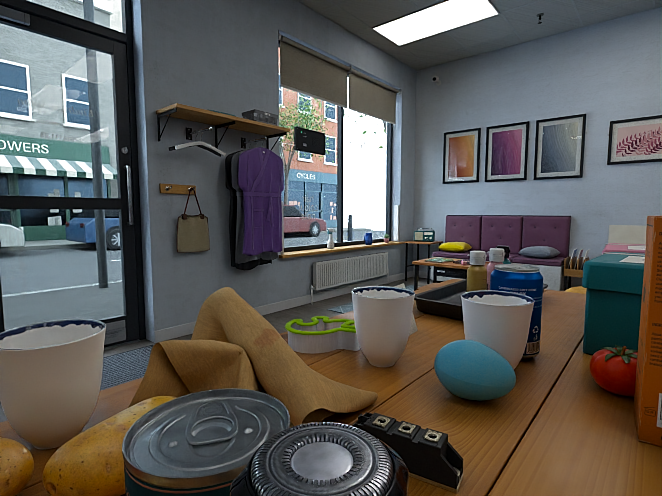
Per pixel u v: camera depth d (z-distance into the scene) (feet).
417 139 18.359
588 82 13.872
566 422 1.158
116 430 0.838
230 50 10.423
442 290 2.722
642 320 1.115
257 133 11.175
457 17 13.131
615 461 0.977
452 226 17.244
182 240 9.468
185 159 9.627
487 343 1.411
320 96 13.502
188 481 0.429
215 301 1.439
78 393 1.010
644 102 12.911
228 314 1.362
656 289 1.017
